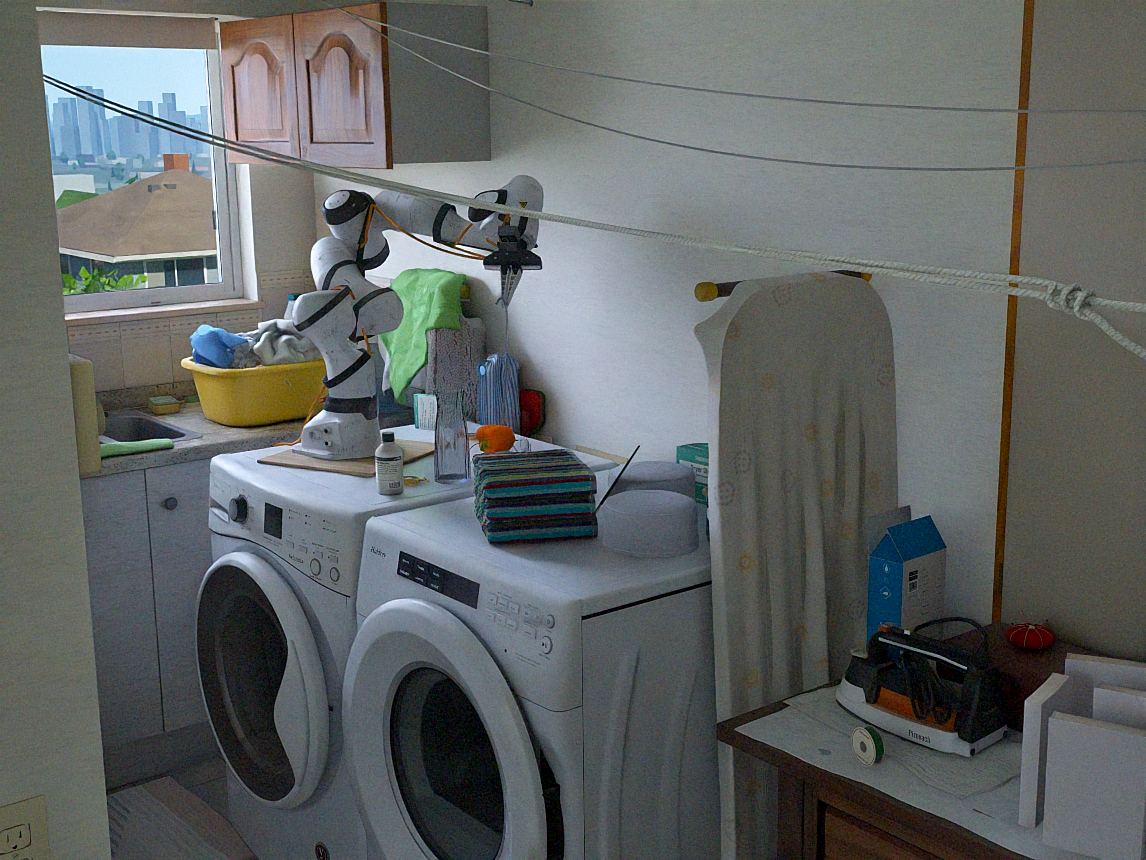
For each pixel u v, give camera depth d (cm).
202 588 335.4
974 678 227.4
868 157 282.3
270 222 451.6
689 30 316.3
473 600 259.9
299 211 457.2
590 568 257.4
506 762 246.7
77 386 149.5
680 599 255.7
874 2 276.1
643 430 347.8
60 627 151.6
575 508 272.1
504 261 328.8
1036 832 205.3
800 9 290.7
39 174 143.1
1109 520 248.0
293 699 301.3
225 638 338.5
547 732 244.6
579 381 364.9
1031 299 253.9
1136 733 192.5
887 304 283.7
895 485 278.6
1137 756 192.4
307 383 408.9
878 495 275.7
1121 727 194.4
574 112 351.4
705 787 267.5
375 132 364.1
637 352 345.4
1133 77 233.5
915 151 273.3
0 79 139.5
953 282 75.5
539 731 246.3
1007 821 208.5
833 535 268.4
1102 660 218.3
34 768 152.4
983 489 271.9
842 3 282.1
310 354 408.0
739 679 256.9
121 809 376.7
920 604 257.2
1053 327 251.3
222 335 401.9
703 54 314.0
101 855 158.6
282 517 310.6
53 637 151.4
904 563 252.1
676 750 260.6
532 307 376.2
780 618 261.7
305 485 316.9
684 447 301.9
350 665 287.4
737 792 258.9
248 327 451.7
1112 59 235.9
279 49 397.3
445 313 385.8
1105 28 236.1
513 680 250.4
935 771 223.4
